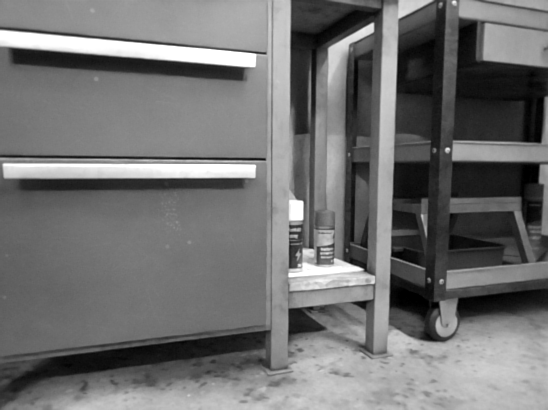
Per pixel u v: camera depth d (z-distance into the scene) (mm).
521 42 1083
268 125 910
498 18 1057
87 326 814
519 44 1081
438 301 1074
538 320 1319
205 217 867
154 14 798
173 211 845
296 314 1361
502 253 1265
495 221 1721
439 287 1070
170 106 824
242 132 875
